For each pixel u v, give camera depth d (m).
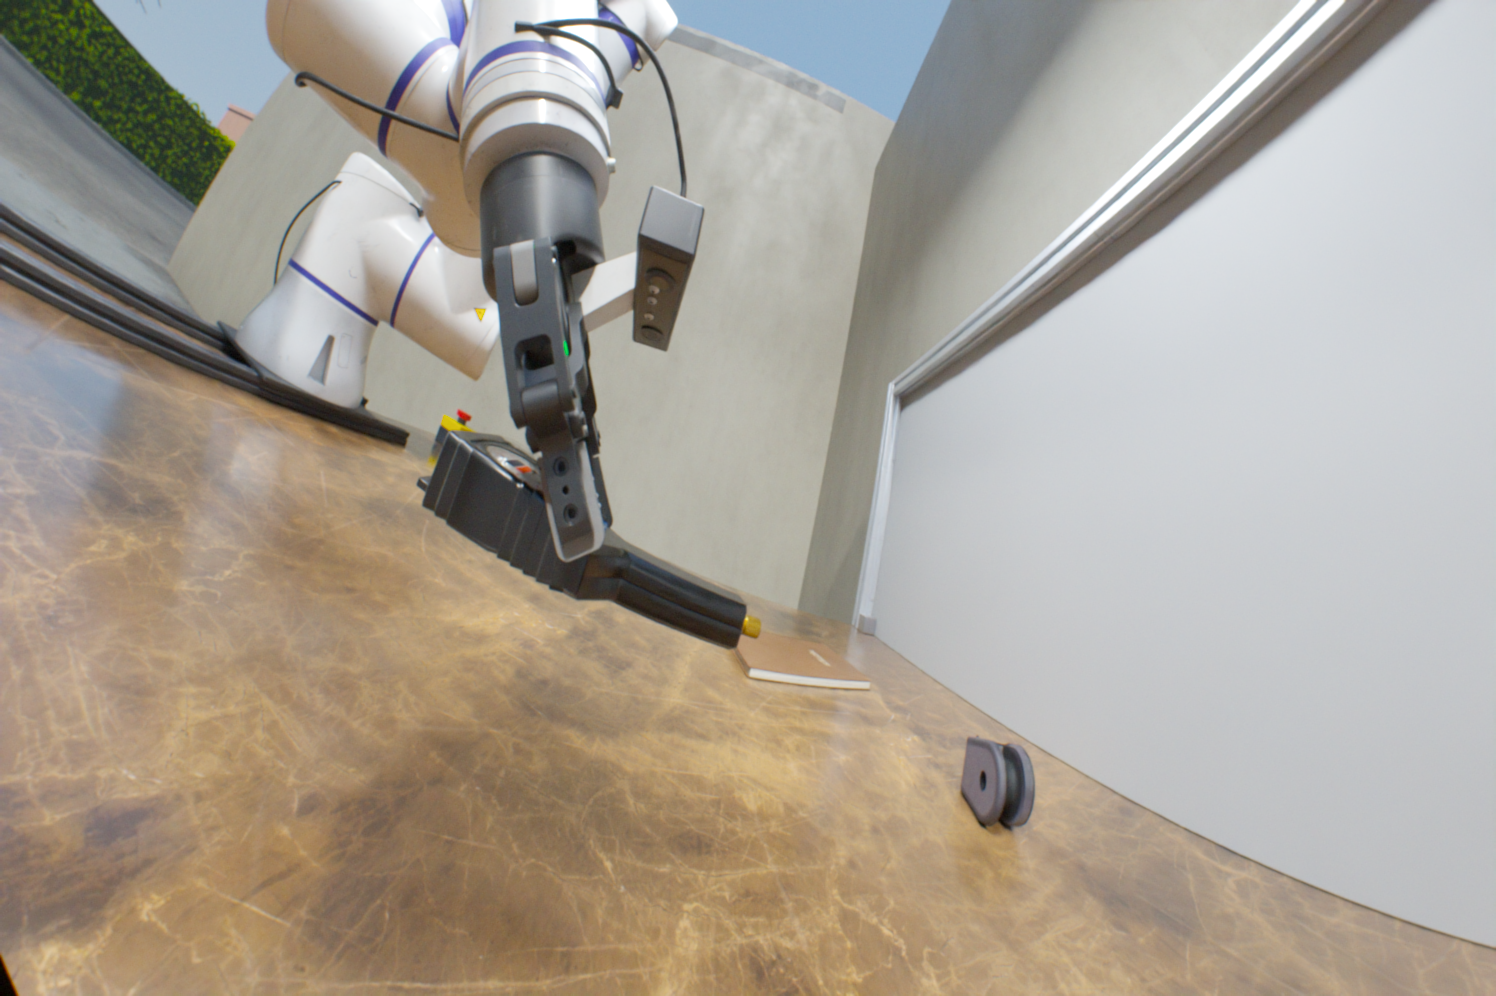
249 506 0.088
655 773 0.165
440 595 0.190
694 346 2.002
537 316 0.110
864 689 0.425
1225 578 0.180
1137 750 0.203
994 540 0.511
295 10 0.078
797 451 1.993
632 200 2.149
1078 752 0.259
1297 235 0.154
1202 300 0.251
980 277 0.862
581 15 0.172
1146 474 0.287
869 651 0.640
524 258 0.109
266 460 0.127
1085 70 0.551
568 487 0.120
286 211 1.301
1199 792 0.138
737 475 1.873
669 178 2.265
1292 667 0.108
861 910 0.112
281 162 1.336
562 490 0.119
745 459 1.907
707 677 0.321
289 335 0.211
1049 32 0.691
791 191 2.487
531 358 0.138
